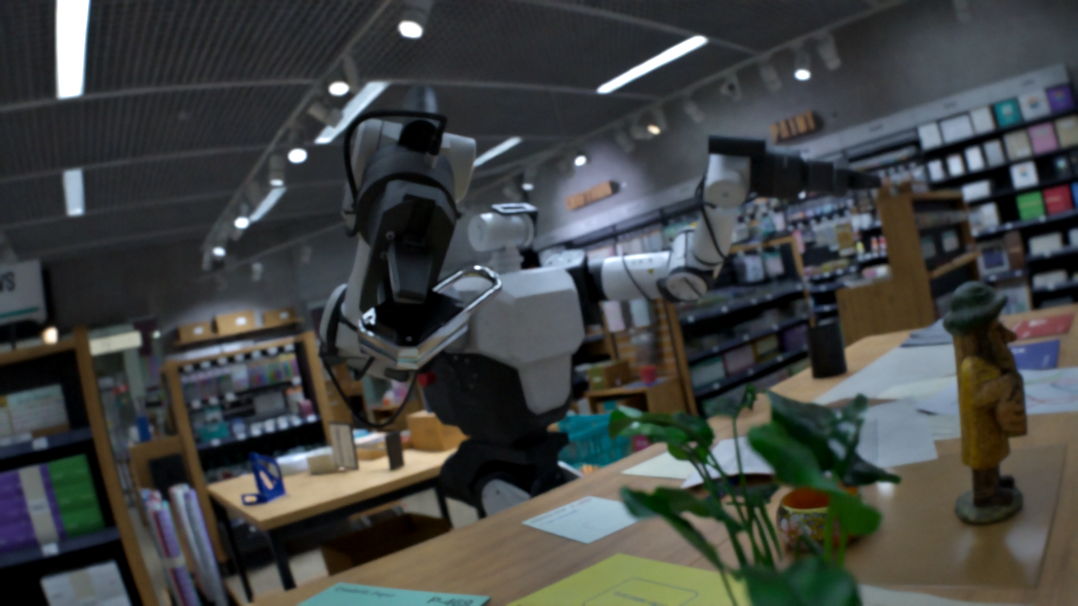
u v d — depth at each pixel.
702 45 6.282
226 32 3.916
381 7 2.975
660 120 5.749
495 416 1.172
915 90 5.538
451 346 1.153
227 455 3.912
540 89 6.893
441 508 3.079
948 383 0.819
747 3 5.313
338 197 9.386
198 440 3.691
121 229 7.589
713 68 7.172
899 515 0.478
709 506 0.219
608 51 6.069
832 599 0.142
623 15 5.248
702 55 6.593
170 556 1.658
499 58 5.733
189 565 3.390
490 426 1.191
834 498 0.192
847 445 0.222
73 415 1.754
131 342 8.393
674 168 8.178
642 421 0.284
